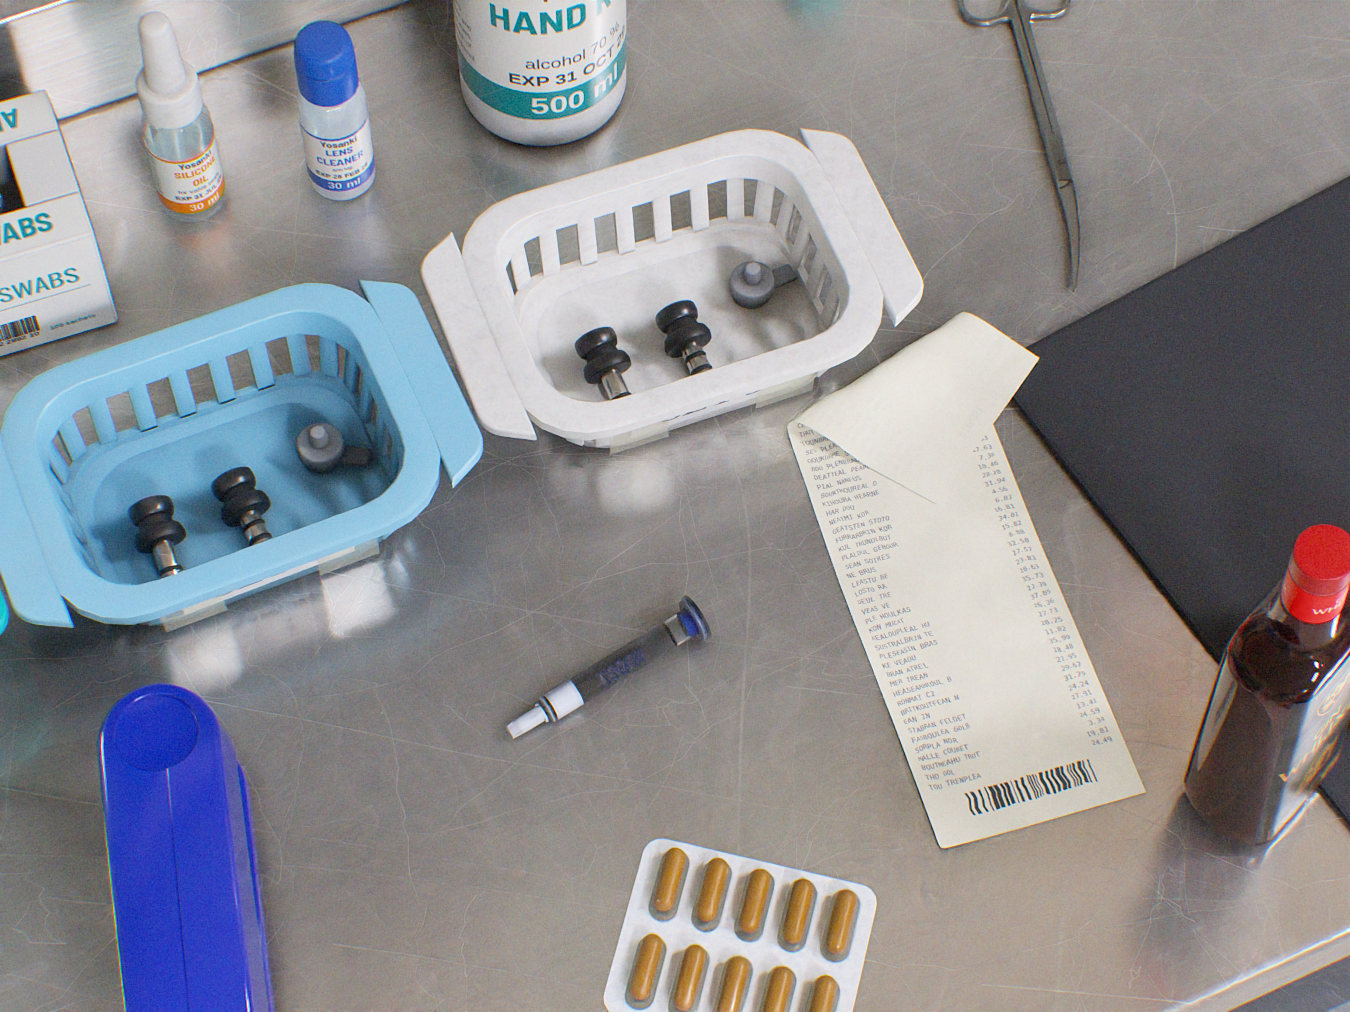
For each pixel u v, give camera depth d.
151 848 0.940
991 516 1.096
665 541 1.089
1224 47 1.218
